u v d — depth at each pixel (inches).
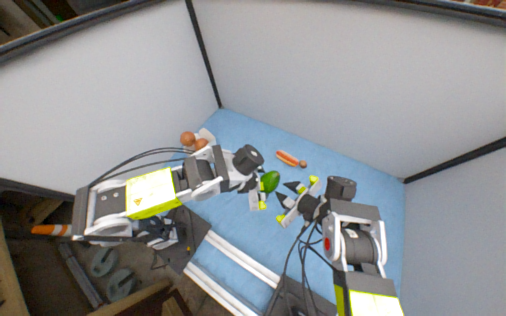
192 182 8.82
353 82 17.03
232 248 19.20
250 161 10.43
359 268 7.00
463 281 11.37
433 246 15.32
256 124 33.47
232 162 11.29
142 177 8.71
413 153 19.62
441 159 17.85
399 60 12.93
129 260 46.15
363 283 5.94
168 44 19.32
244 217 22.86
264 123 33.54
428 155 18.52
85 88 13.65
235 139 31.38
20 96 10.01
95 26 12.24
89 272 43.98
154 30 16.94
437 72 11.95
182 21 19.41
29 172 12.09
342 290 6.29
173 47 20.15
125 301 27.52
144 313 27.37
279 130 32.22
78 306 36.32
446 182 17.09
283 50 18.41
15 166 11.11
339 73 17.11
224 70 26.69
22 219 45.66
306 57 17.66
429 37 10.60
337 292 6.66
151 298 32.92
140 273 44.08
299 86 21.63
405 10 10.21
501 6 107.33
